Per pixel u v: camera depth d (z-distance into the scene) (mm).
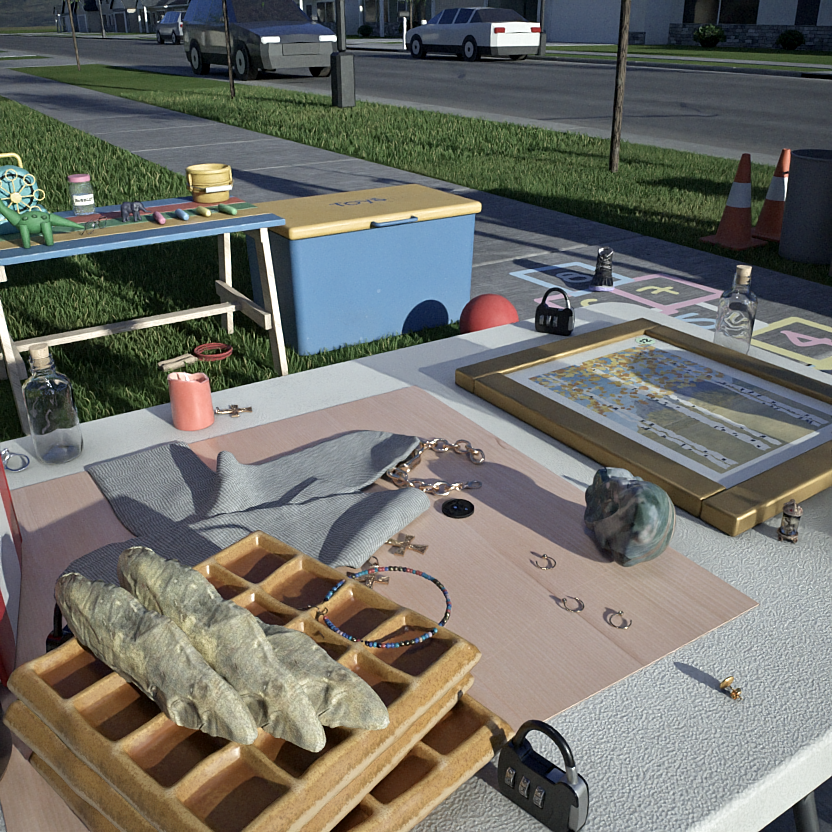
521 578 553
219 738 356
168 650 356
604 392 797
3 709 448
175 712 357
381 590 542
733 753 419
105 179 6187
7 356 2279
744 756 418
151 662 358
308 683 362
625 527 545
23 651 490
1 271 2178
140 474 674
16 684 386
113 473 675
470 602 530
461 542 591
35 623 513
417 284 3042
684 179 5967
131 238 2338
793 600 530
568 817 370
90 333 2599
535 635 502
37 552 582
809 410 758
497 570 561
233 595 449
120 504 632
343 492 641
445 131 8466
